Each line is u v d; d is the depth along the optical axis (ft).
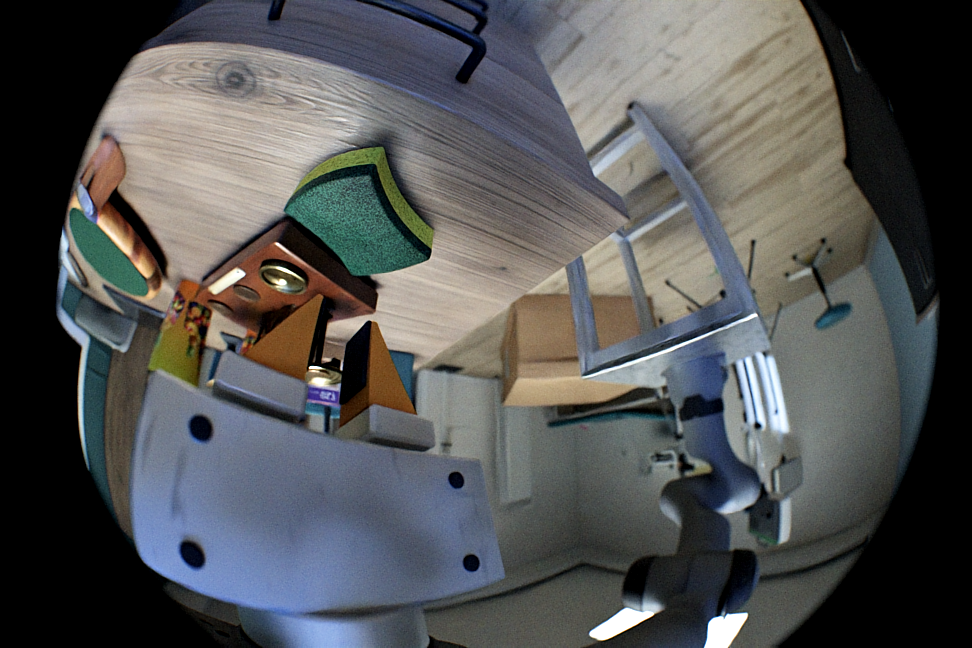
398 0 0.374
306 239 0.627
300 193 0.443
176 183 0.399
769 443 6.282
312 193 0.441
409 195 0.582
